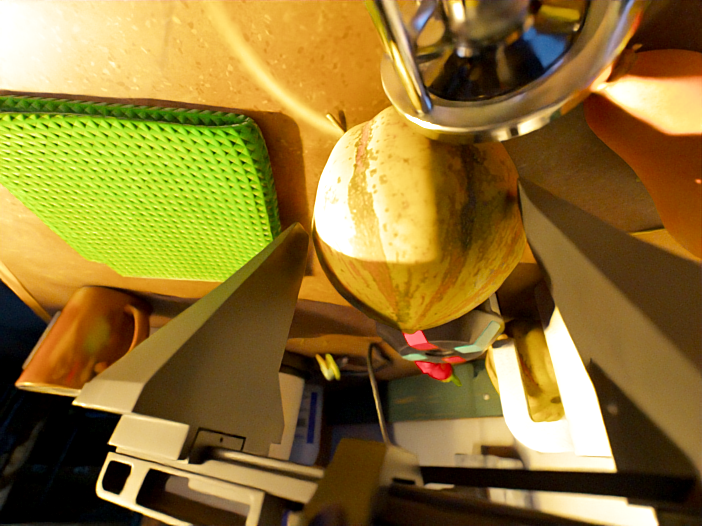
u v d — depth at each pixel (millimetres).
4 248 256
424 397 536
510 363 252
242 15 105
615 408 62
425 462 509
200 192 165
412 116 83
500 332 223
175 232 200
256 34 110
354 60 115
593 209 175
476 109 74
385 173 93
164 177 157
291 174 166
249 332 97
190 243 210
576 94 66
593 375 69
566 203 72
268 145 151
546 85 68
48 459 11921
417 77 69
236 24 108
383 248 91
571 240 61
